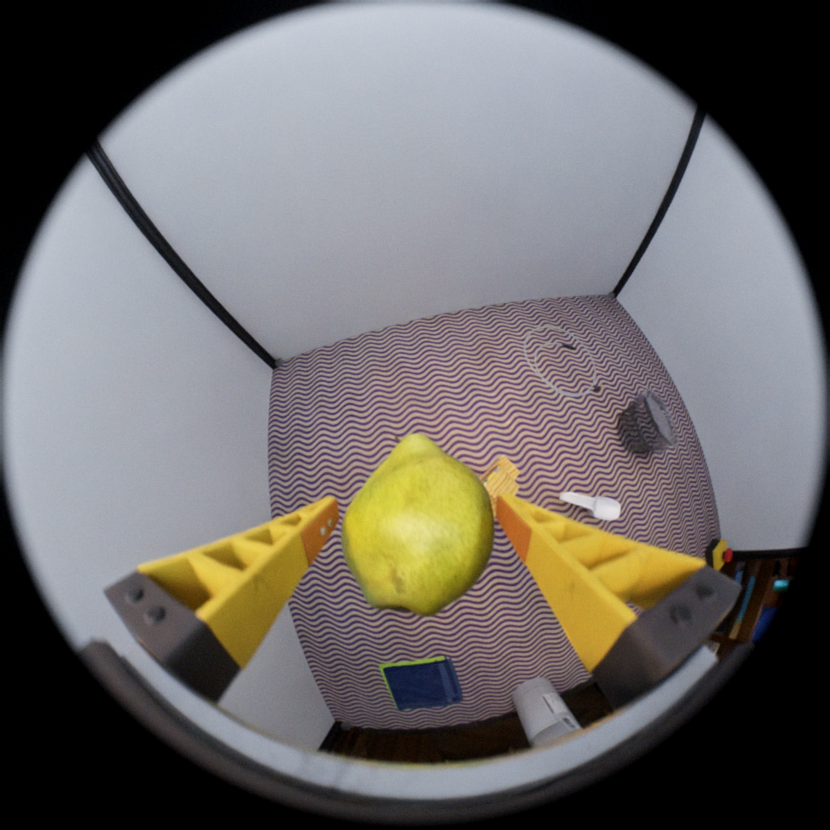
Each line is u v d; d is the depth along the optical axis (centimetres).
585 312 54.1
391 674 24.0
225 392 36.5
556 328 52.1
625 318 52.2
